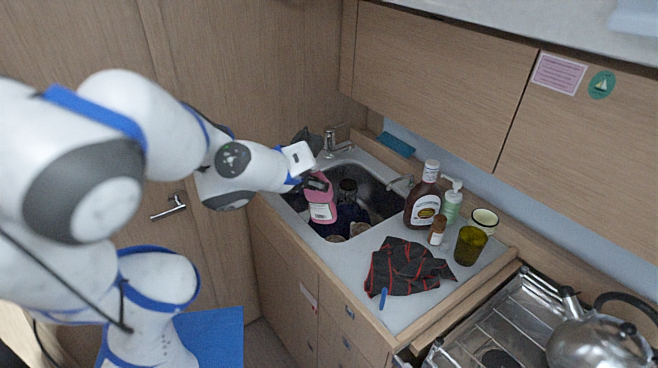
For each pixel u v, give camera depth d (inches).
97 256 17.44
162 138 16.44
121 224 13.60
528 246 41.45
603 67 27.25
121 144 13.34
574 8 17.89
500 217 46.18
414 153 56.75
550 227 42.67
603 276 39.01
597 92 28.12
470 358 34.65
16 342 38.94
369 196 58.06
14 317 38.89
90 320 21.86
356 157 58.73
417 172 52.00
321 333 48.93
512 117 34.50
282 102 50.44
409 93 43.98
